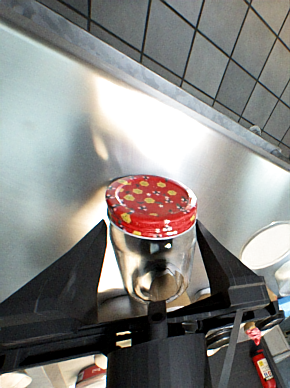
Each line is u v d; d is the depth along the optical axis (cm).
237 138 20.0
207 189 21.6
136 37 66.3
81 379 43.4
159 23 65.9
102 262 14.4
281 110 102.1
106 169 16.5
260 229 30.5
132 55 69.1
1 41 10.2
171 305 24.2
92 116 13.7
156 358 9.4
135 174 17.6
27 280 21.9
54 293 9.4
